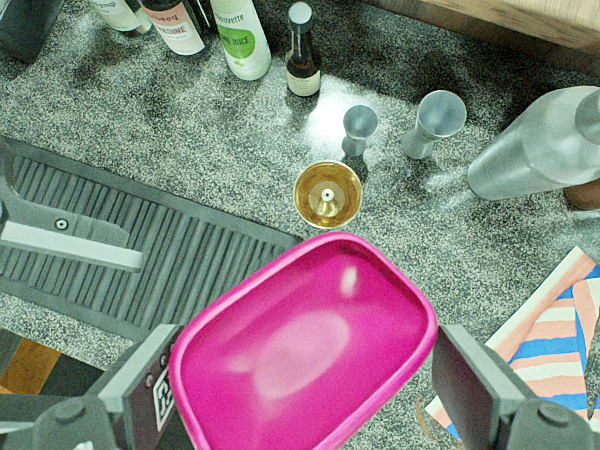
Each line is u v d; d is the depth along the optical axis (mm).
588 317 460
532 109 334
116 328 486
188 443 1047
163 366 99
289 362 119
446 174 496
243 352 117
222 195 506
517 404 79
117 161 517
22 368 1188
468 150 498
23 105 531
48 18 530
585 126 289
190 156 513
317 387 115
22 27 499
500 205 489
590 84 500
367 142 505
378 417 469
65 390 1076
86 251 112
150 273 493
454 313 478
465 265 483
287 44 524
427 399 469
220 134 515
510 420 78
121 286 492
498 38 500
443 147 500
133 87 527
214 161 511
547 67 505
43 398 121
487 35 502
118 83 528
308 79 462
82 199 507
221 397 106
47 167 511
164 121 520
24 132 527
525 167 348
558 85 502
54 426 70
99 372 1077
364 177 500
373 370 111
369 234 492
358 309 125
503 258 482
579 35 364
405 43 517
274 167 507
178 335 111
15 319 501
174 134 517
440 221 490
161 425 98
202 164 511
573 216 484
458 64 511
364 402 99
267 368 118
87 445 65
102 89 528
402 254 488
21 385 1183
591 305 462
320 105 513
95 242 113
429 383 471
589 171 314
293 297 123
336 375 116
